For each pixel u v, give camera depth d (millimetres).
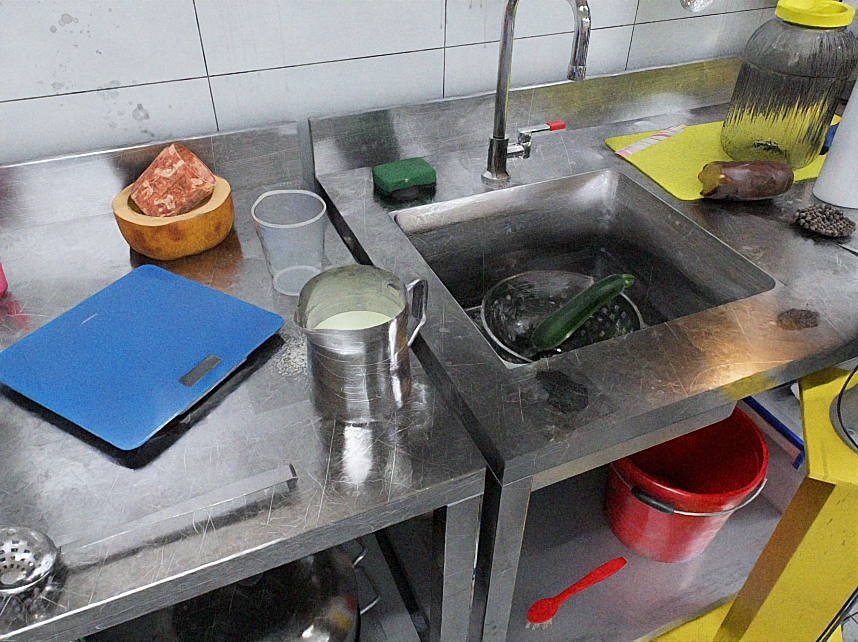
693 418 1033
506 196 1160
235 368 785
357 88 1147
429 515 1379
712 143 1299
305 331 653
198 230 952
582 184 1216
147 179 943
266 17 1023
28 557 594
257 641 940
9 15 894
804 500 1023
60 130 999
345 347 661
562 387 775
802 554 1010
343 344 659
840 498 924
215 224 966
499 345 1033
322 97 1132
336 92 1136
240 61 1045
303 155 1178
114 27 950
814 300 913
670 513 1169
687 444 1418
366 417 721
